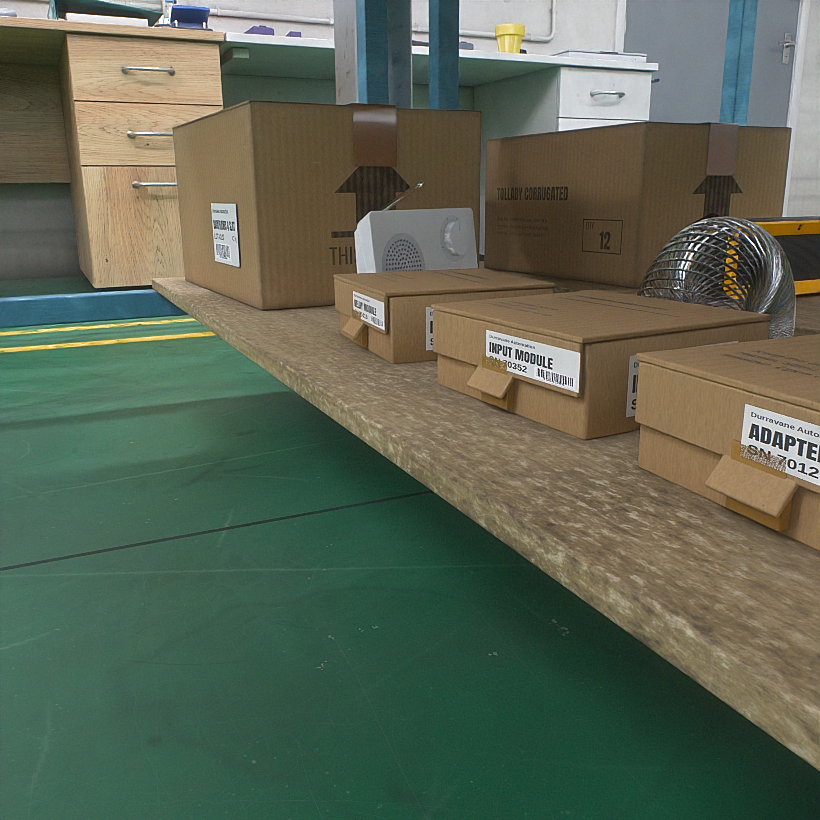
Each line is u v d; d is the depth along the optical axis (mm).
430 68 1220
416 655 512
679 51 3903
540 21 3549
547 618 554
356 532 699
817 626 212
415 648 520
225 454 913
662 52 3863
